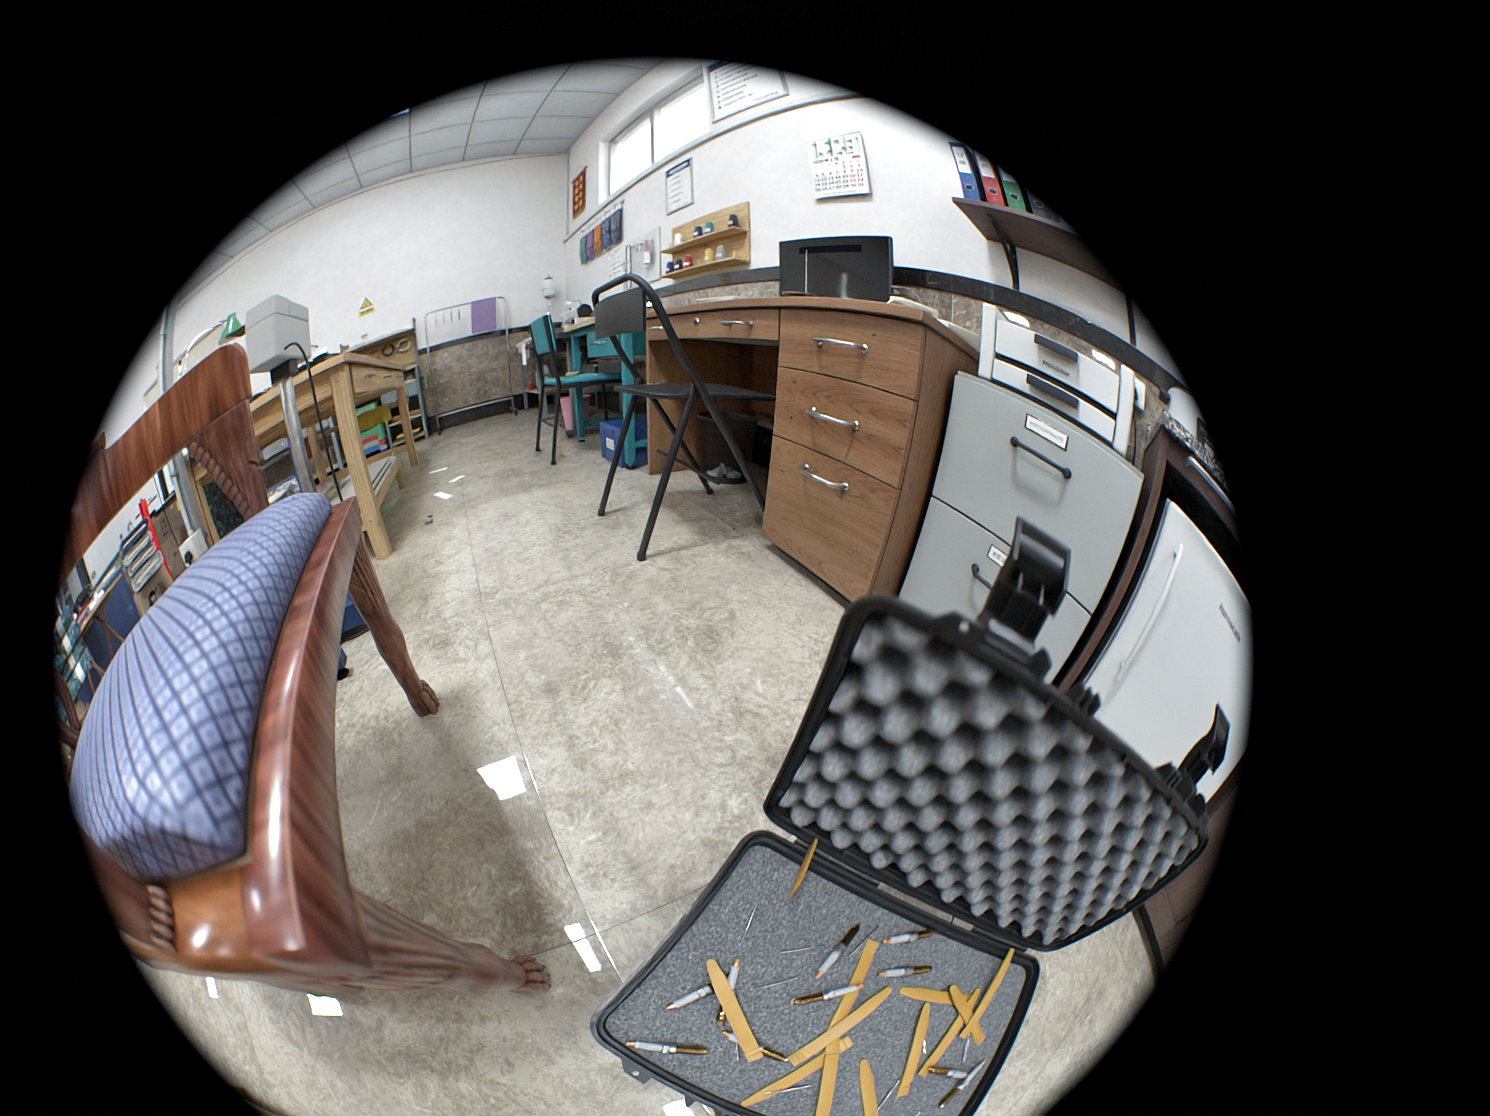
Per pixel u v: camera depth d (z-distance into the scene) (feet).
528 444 7.483
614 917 1.480
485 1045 0.950
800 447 2.744
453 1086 0.734
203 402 0.473
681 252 4.652
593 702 2.381
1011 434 1.382
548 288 9.011
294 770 0.424
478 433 9.548
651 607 3.048
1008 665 0.519
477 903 1.476
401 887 1.468
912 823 0.967
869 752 0.921
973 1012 0.618
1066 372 0.774
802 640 2.768
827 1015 0.809
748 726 2.238
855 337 1.757
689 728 2.238
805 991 0.894
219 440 0.667
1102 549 1.044
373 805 1.786
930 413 1.781
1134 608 0.860
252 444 0.832
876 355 1.708
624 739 2.189
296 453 1.757
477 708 2.339
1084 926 0.469
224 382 0.512
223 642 0.421
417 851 1.630
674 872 1.640
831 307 1.707
